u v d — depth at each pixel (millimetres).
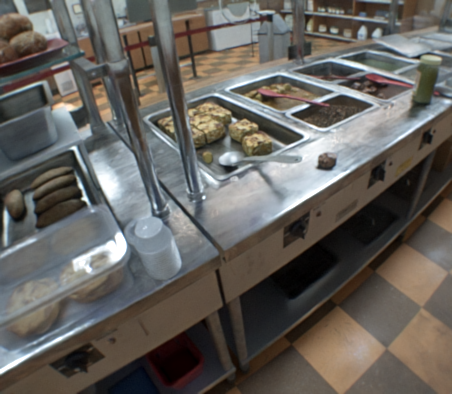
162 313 591
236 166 850
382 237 1404
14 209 758
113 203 674
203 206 636
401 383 1021
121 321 471
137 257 540
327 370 1114
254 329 1118
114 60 410
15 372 384
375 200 1619
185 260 525
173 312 611
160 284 489
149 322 581
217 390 1099
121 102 454
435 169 1776
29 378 458
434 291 1316
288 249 766
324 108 1001
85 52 4309
